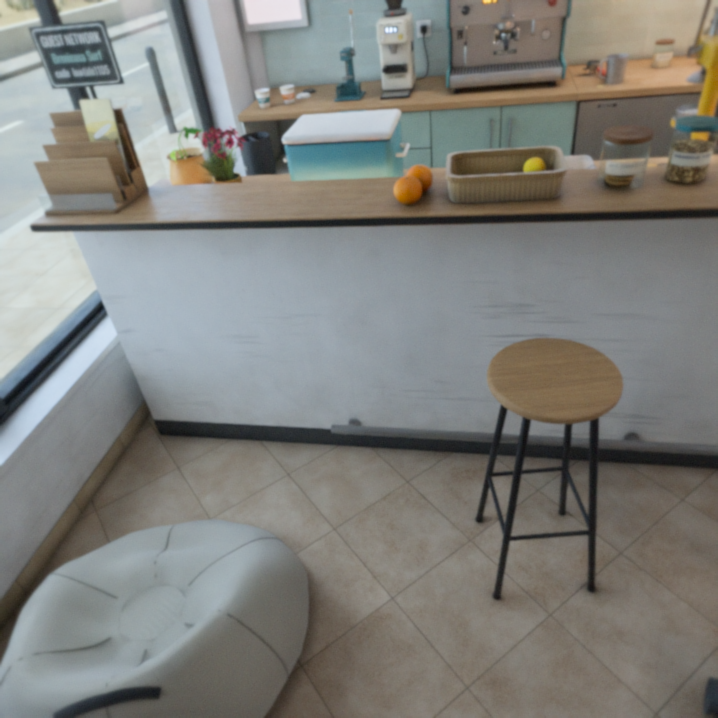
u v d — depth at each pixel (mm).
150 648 1551
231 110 3408
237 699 1390
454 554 1895
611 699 1512
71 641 1524
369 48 3430
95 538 2104
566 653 1613
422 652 1655
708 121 1428
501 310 1829
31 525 1970
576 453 2136
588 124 2925
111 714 1274
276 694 1532
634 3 3075
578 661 1593
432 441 2234
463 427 2164
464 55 3112
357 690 1593
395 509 2063
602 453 2113
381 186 1707
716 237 1571
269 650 1476
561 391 1378
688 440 2008
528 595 1757
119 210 1766
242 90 3549
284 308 1979
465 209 1512
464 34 3053
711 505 1943
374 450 2304
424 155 3163
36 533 1993
